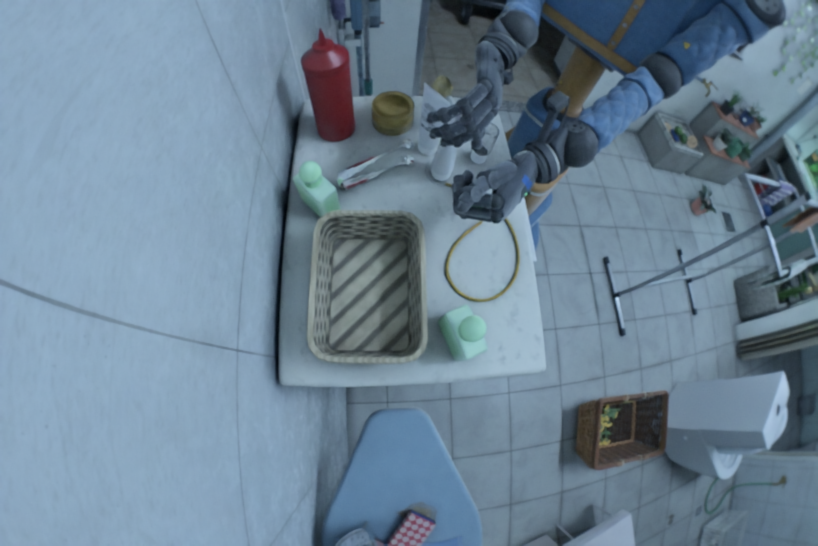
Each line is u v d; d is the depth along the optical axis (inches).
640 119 74.91
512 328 20.19
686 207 73.58
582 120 15.46
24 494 2.31
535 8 16.62
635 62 17.95
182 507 7.68
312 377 19.06
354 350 19.35
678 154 68.42
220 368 12.50
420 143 22.83
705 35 10.94
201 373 10.87
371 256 21.21
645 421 52.29
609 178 74.47
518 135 37.47
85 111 4.81
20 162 3.20
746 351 57.42
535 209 51.04
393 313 20.15
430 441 26.17
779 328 44.00
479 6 98.51
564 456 54.41
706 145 65.39
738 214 75.00
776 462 33.53
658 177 76.10
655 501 49.26
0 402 2.52
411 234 20.55
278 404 19.79
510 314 20.46
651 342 61.43
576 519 49.75
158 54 7.12
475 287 20.95
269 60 17.60
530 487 52.65
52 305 4.36
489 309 20.53
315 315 17.86
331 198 20.08
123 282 6.93
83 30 3.80
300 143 24.11
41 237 4.04
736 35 9.17
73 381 4.71
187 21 8.12
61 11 2.86
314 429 29.56
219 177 12.80
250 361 15.94
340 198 22.66
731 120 55.96
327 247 20.41
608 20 16.82
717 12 9.39
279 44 19.11
